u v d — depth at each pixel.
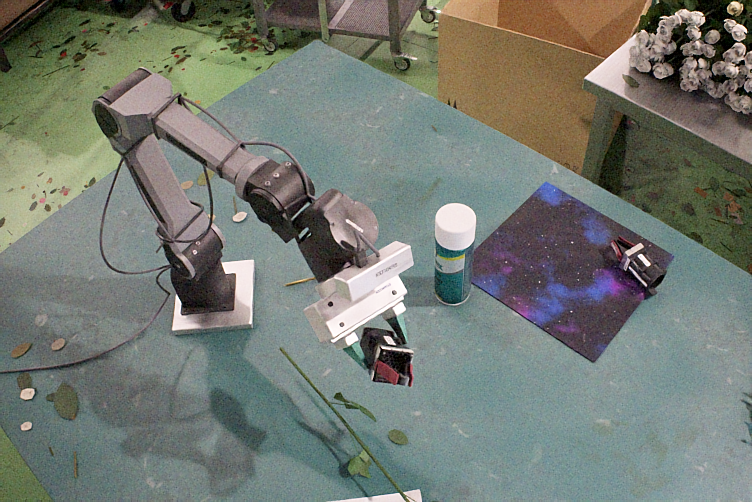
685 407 1.026
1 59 2.941
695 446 0.984
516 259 1.214
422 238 1.250
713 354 1.086
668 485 0.946
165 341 1.113
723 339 1.104
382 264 0.729
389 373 0.748
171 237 0.986
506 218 1.279
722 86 1.443
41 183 2.482
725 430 0.998
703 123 1.429
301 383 1.065
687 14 1.373
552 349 1.100
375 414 1.031
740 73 1.394
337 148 1.405
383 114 1.473
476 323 1.133
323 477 0.966
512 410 1.032
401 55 2.794
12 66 3.031
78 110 2.766
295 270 1.206
